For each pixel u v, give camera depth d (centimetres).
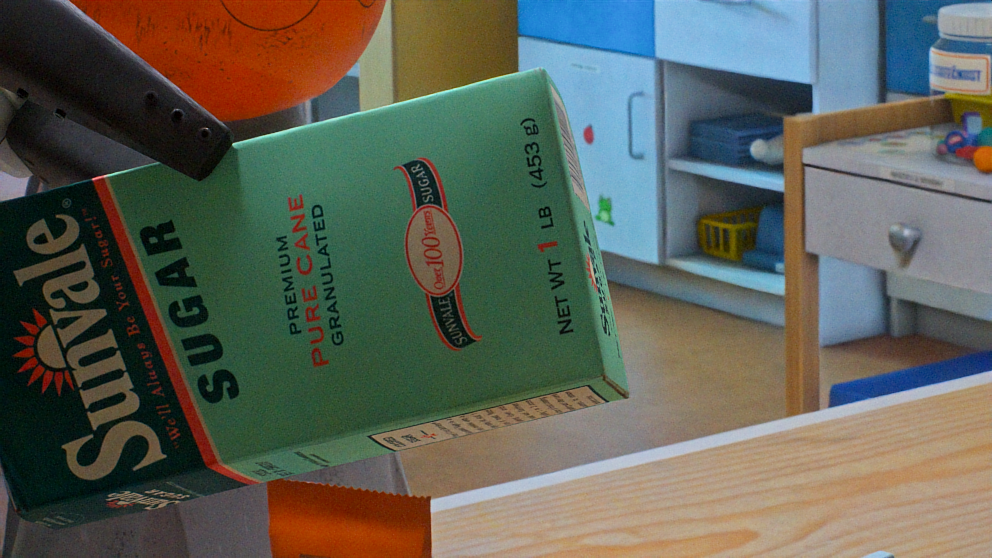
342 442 80.4
